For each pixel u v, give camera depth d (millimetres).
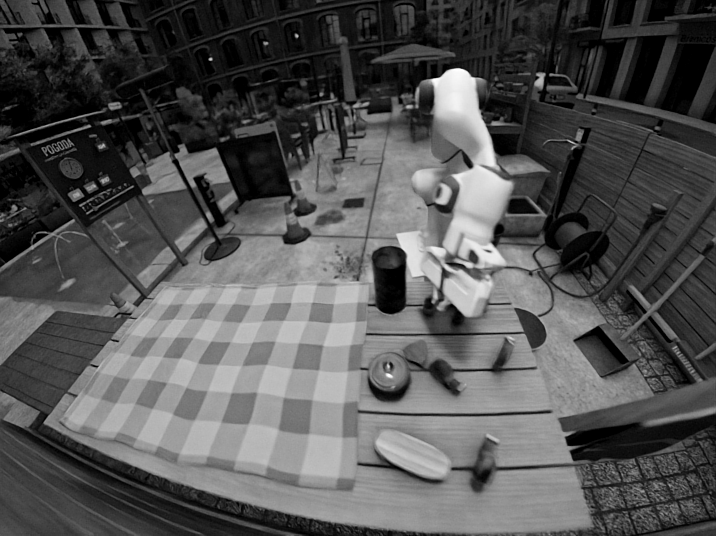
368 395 561
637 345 1282
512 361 575
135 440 493
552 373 1276
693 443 821
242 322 776
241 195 3582
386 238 2562
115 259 1812
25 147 1126
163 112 14095
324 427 510
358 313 756
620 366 1139
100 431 507
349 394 563
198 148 9333
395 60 8449
